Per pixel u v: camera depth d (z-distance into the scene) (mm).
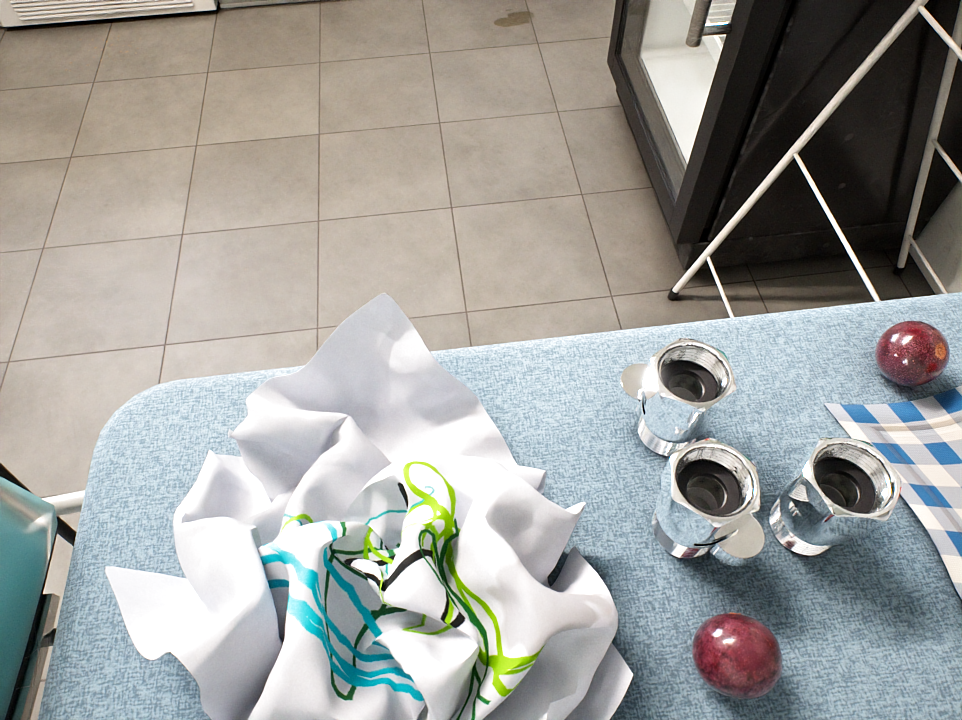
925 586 217
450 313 1383
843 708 198
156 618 190
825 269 1429
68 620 216
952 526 223
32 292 1431
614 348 268
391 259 1465
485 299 1401
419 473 199
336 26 1951
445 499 192
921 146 1186
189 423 253
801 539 214
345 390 240
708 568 221
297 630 169
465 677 176
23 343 1359
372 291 1417
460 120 1714
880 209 1310
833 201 1275
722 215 1269
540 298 1400
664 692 201
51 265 1471
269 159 1646
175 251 1487
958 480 234
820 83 1049
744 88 1039
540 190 1572
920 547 224
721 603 215
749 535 204
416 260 1462
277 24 1961
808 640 209
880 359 252
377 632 195
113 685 205
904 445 242
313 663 168
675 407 212
